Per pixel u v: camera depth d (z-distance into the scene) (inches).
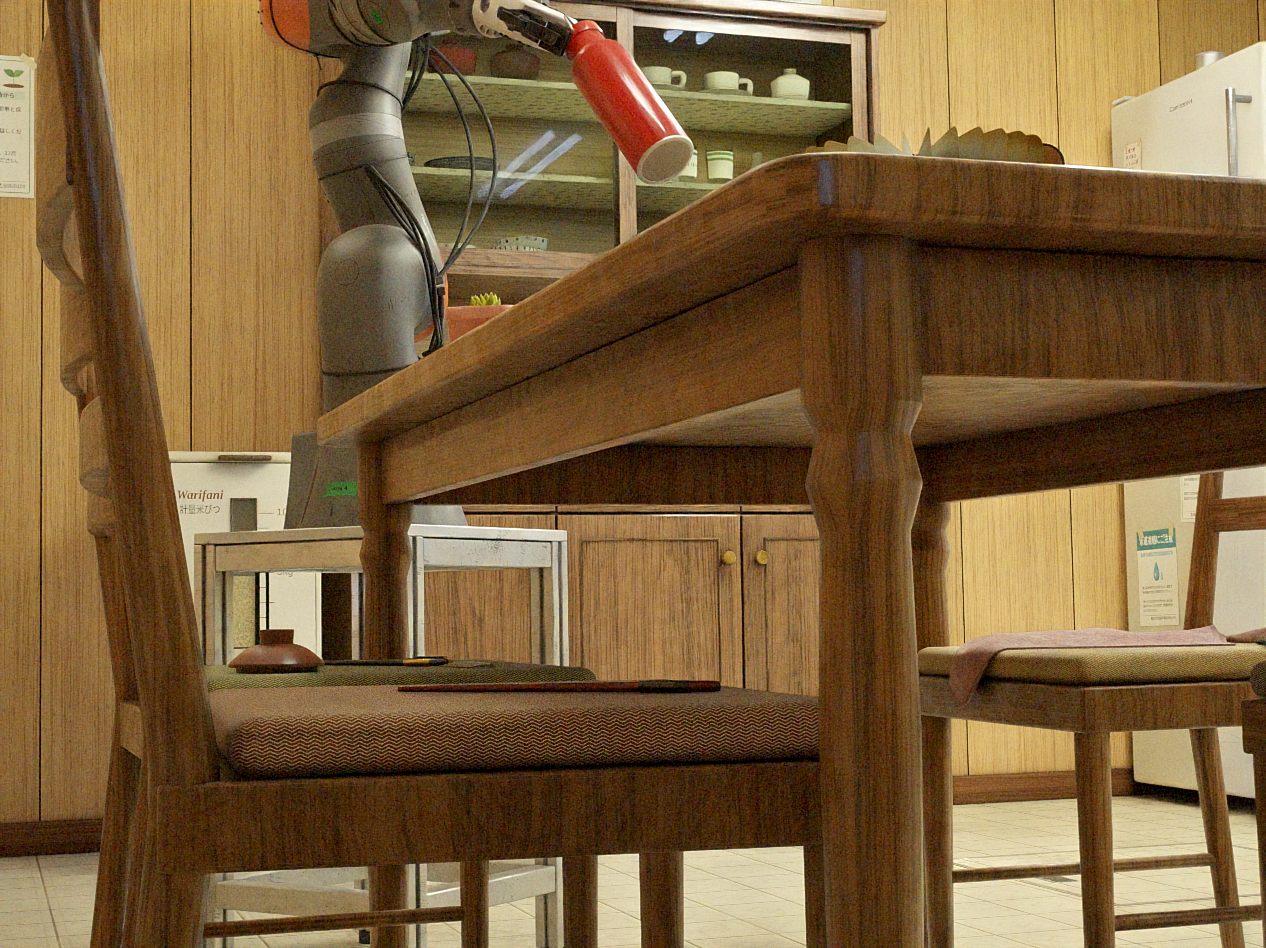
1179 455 75.95
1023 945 112.85
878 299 39.91
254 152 173.50
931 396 72.10
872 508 39.78
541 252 167.78
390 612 87.08
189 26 172.44
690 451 92.87
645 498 91.97
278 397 172.63
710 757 42.98
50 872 152.16
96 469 42.58
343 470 107.01
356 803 40.58
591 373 57.61
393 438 84.78
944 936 90.98
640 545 163.79
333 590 167.07
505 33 92.84
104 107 40.67
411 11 96.91
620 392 55.01
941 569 96.16
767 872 145.27
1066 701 78.53
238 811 39.96
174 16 172.07
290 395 172.99
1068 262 42.38
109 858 78.06
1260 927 117.58
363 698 47.92
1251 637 87.68
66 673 165.19
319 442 88.56
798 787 43.06
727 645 165.67
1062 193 39.58
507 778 41.43
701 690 48.00
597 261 48.99
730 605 166.02
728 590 166.05
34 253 166.79
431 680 68.16
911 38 195.63
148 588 39.94
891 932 39.28
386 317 106.89
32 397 165.90
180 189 171.16
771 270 44.20
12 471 164.95
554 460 63.03
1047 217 39.46
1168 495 188.74
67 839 163.79
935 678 90.19
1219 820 95.59
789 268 43.67
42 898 138.25
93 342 40.40
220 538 106.66
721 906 129.31
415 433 80.56
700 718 42.85
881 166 38.30
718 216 40.98
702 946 114.32
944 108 196.27
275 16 109.54
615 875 145.04
